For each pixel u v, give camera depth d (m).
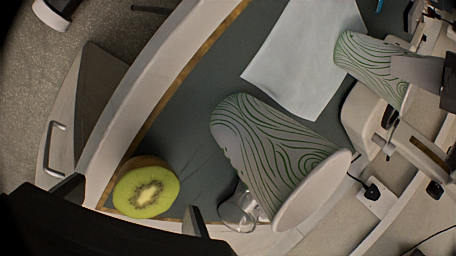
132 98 0.152
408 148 0.397
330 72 0.279
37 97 0.690
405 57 0.165
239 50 0.183
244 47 0.184
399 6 0.311
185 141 0.204
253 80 0.210
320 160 0.130
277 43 0.201
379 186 0.517
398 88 0.190
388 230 0.481
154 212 0.173
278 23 0.188
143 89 0.154
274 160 0.144
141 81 0.149
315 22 0.213
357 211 0.558
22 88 0.615
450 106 0.130
